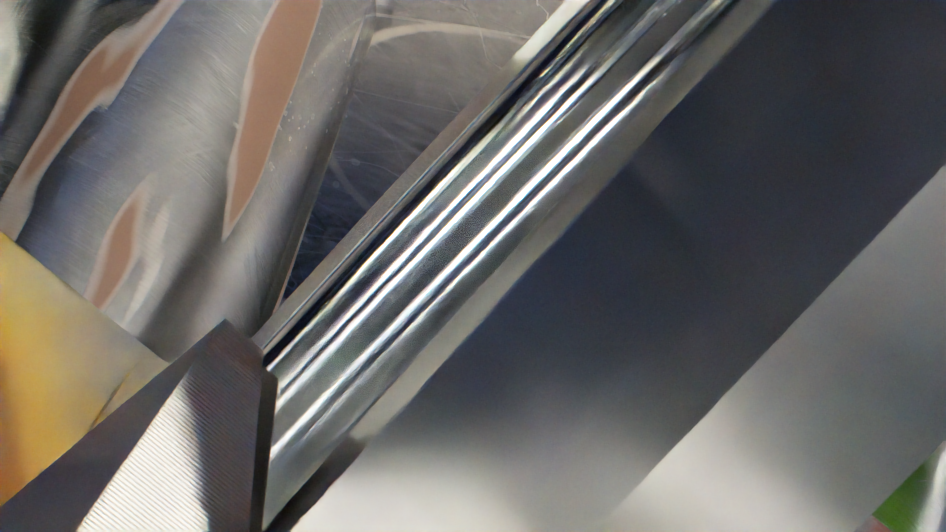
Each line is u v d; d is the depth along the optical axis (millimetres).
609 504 106
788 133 101
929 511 395
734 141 102
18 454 158
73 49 410
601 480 105
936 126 100
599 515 106
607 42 143
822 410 105
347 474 108
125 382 170
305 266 560
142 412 121
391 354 160
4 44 411
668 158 102
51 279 174
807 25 100
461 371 106
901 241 102
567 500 106
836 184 101
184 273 405
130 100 409
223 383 124
